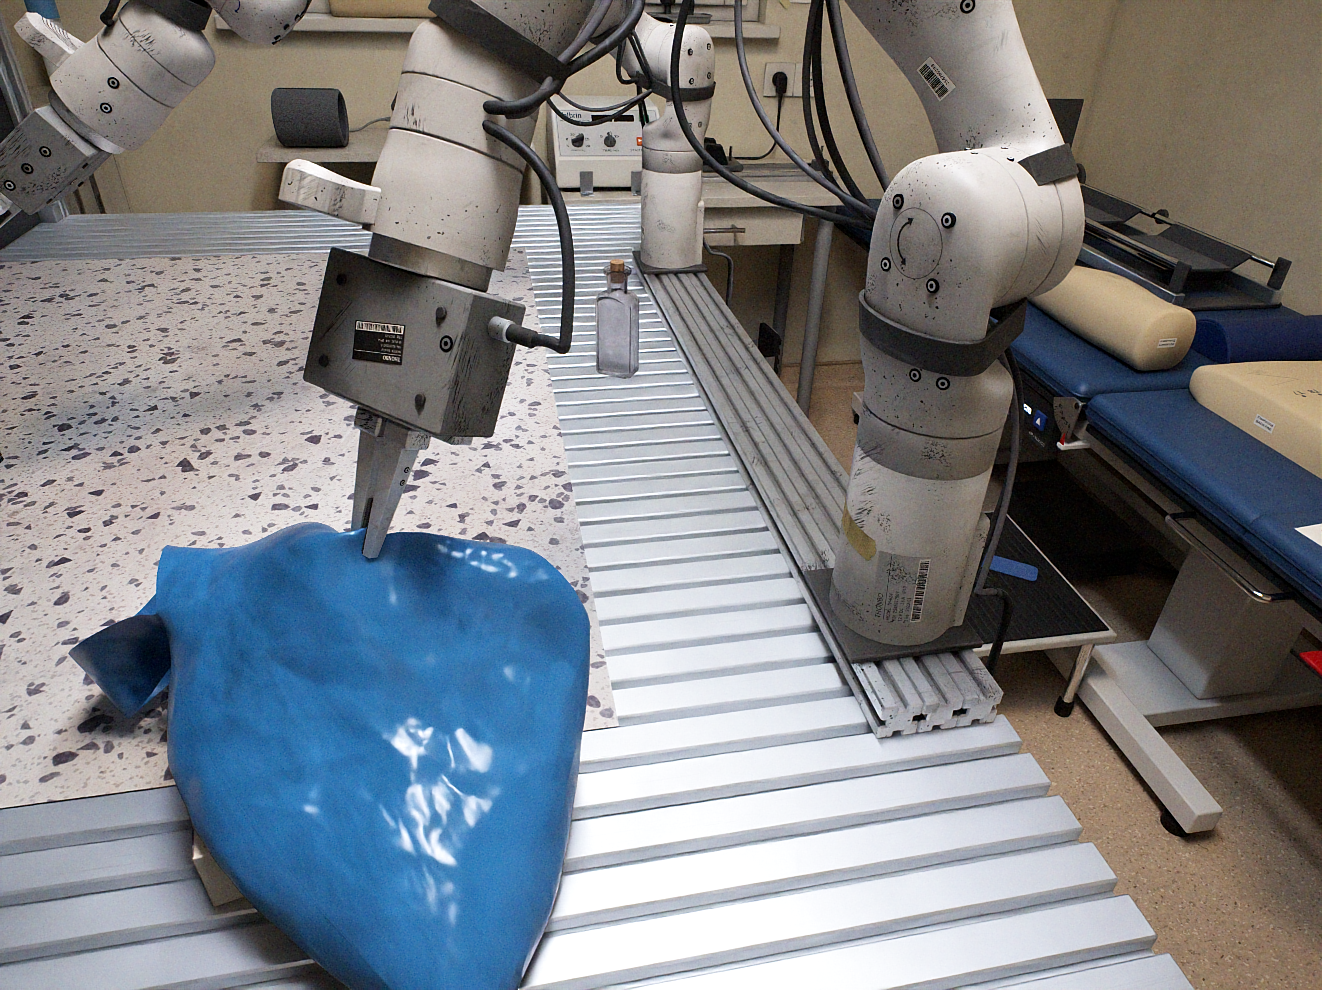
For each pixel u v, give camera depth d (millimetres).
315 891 420
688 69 1169
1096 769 1521
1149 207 2286
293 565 473
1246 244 1994
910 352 505
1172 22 2163
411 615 481
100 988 437
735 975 452
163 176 2158
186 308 1220
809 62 541
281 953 455
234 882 433
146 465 862
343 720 459
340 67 2099
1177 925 1279
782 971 455
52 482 831
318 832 433
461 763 459
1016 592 1587
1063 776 1506
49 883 484
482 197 421
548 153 2192
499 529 786
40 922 465
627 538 782
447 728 466
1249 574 1161
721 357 1056
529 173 2310
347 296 451
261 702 461
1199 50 2087
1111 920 484
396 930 409
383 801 440
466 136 411
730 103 2305
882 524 573
